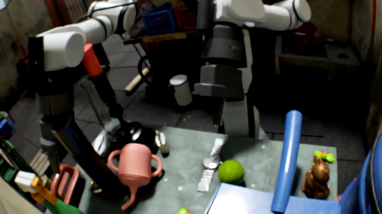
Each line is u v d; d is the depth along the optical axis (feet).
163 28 6.115
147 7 7.003
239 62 1.424
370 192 0.966
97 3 1.577
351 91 5.031
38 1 9.432
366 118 4.130
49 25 10.741
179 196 1.405
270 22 1.536
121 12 1.572
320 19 5.542
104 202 1.469
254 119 2.825
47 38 0.951
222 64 1.360
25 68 15.133
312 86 5.914
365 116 4.216
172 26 5.935
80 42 1.066
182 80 6.480
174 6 5.416
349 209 1.308
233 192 1.049
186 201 1.363
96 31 1.378
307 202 0.880
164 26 6.049
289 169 0.969
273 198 0.941
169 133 1.910
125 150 1.439
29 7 10.097
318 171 1.019
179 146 1.764
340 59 4.808
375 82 3.211
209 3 1.285
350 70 4.640
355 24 4.545
